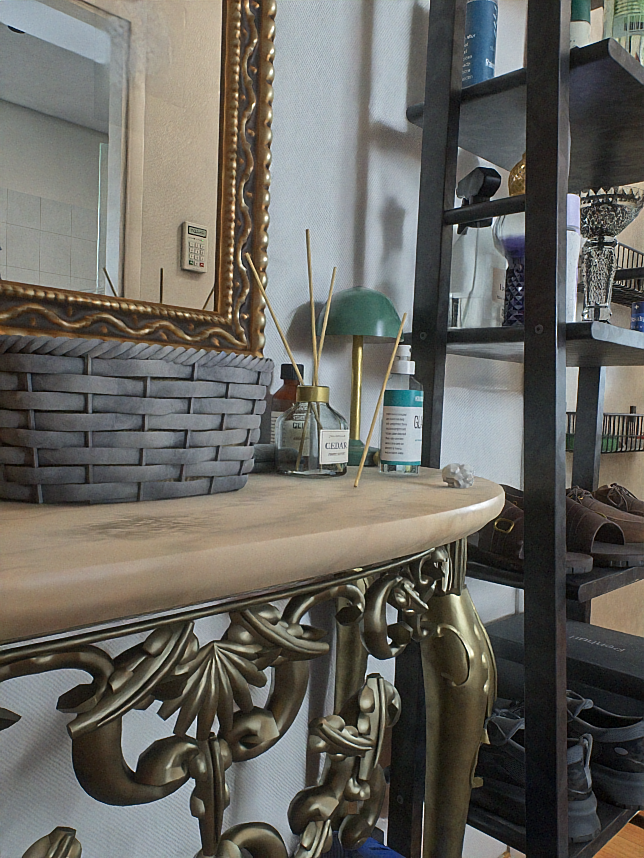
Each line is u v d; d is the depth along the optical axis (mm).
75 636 329
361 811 501
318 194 848
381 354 946
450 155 820
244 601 397
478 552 838
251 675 394
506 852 1247
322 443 632
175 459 467
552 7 727
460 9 814
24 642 624
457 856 643
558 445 729
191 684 366
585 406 1163
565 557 741
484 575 810
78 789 668
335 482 613
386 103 926
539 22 737
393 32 928
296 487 566
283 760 856
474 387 1110
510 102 826
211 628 768
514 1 1128
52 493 432
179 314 687
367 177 908
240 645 391
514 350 889
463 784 635
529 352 744
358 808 506
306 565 370
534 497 742
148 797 358
